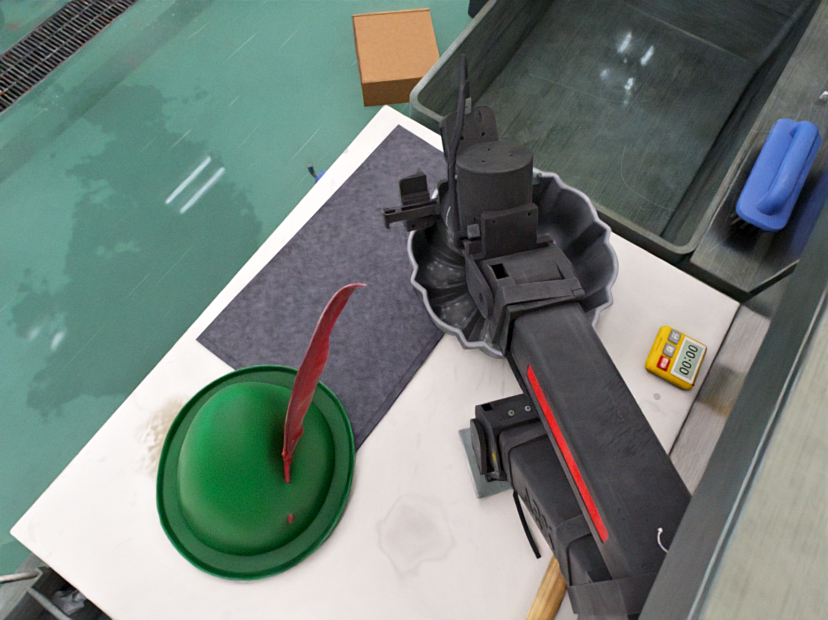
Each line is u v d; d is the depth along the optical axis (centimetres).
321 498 64.6
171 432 67.6
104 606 61.5
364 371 71.7
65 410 150.3
